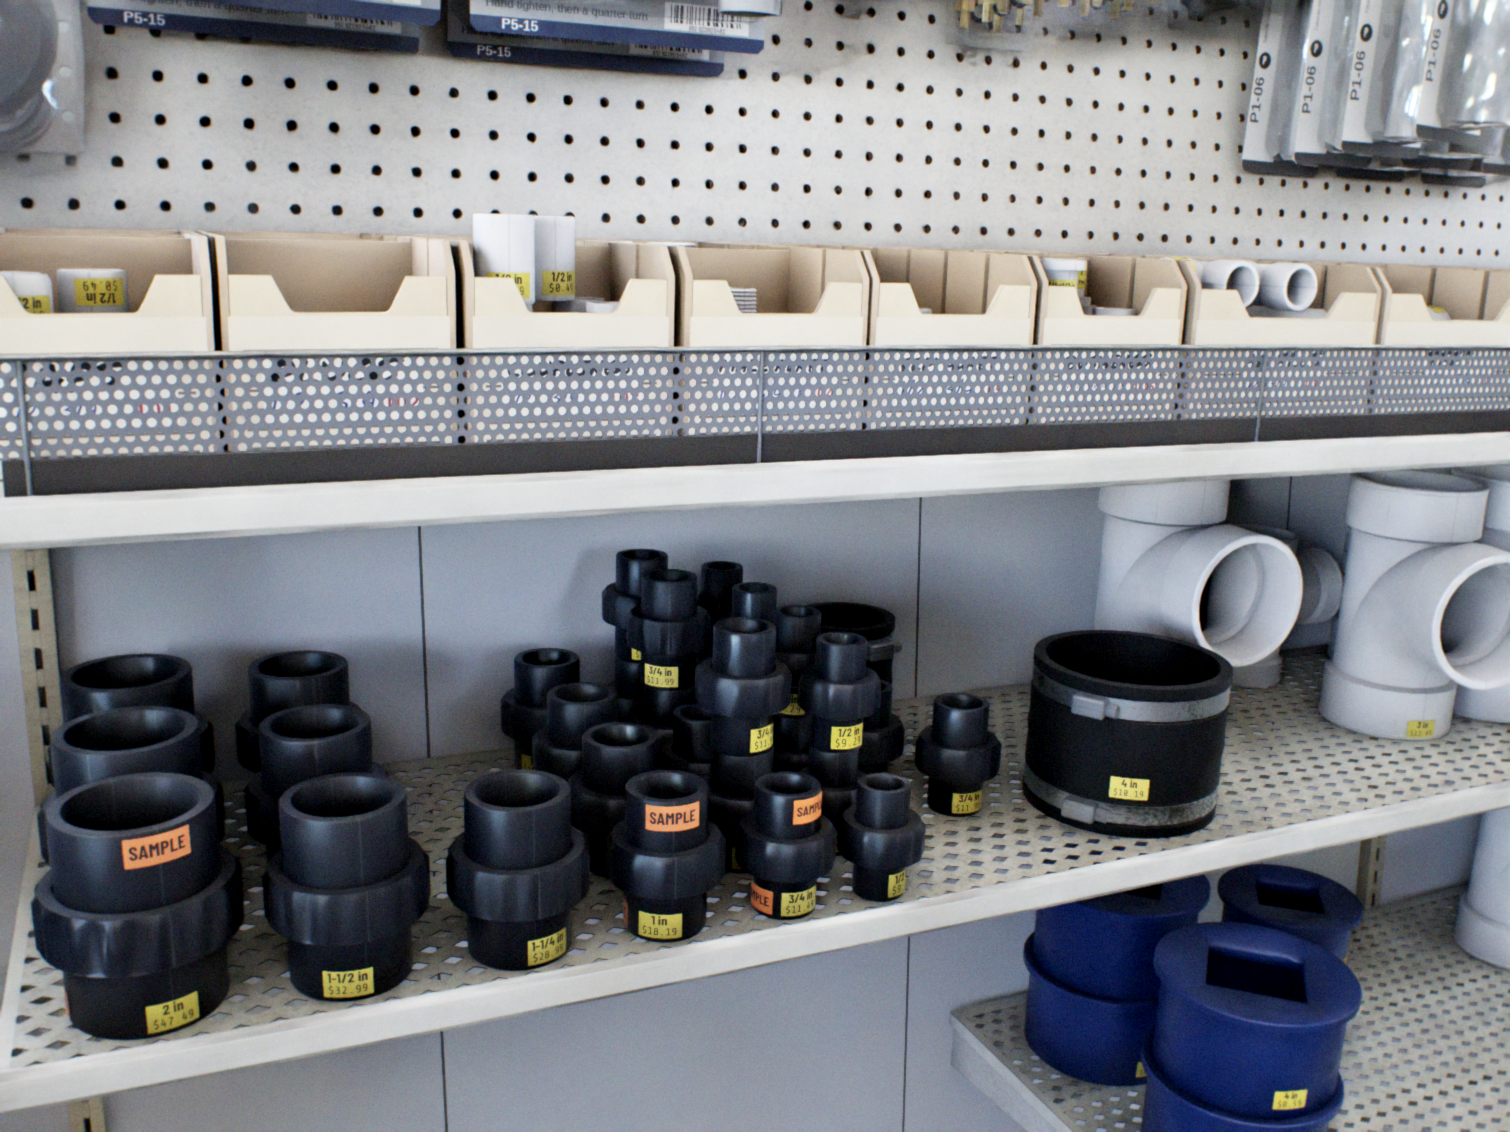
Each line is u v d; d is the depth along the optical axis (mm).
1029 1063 1119
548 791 715
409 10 769
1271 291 830
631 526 1013
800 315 686
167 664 838
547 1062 1057
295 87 829
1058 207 1067
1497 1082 1104
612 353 642
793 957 732
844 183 989
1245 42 1115
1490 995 1236
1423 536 1019
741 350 667
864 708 805
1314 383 837
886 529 1102
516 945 689
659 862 704
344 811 692
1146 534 1063
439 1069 1021
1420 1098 1082
